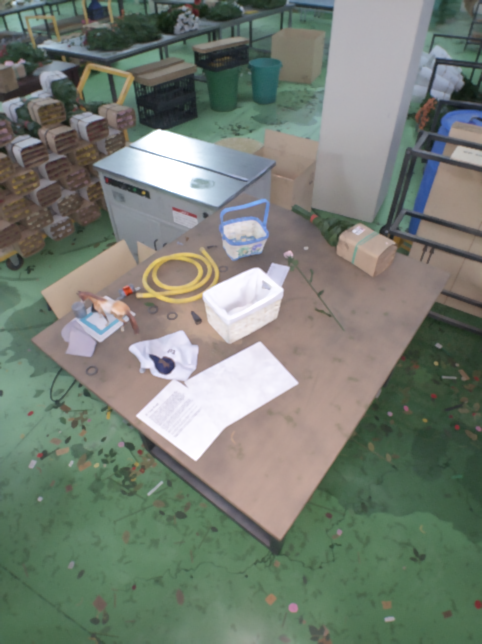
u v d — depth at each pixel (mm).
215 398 1273
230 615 1497
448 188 2148
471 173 2040
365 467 1889
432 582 1554
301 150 2783
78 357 1391
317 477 1097
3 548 1658
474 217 2170
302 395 1276
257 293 1497
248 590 1554
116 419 2082
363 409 1238
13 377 2268
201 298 1582
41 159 2467
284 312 1524
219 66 4479
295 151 2810
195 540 1684
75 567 1612
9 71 3396
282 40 5418
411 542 1660
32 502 1792
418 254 2488
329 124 2891
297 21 8755
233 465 1124
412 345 2388
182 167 2330
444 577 1565
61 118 2575
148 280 1659
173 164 2358
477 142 1936
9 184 2398
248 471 1112
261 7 5617
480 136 1913
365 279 1645
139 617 1493
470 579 1555
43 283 2814
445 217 2255
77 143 2582
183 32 4551
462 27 8523
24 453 1955
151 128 4641
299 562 1620
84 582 1574
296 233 1868
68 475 1879
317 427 1200
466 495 1785
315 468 1114
